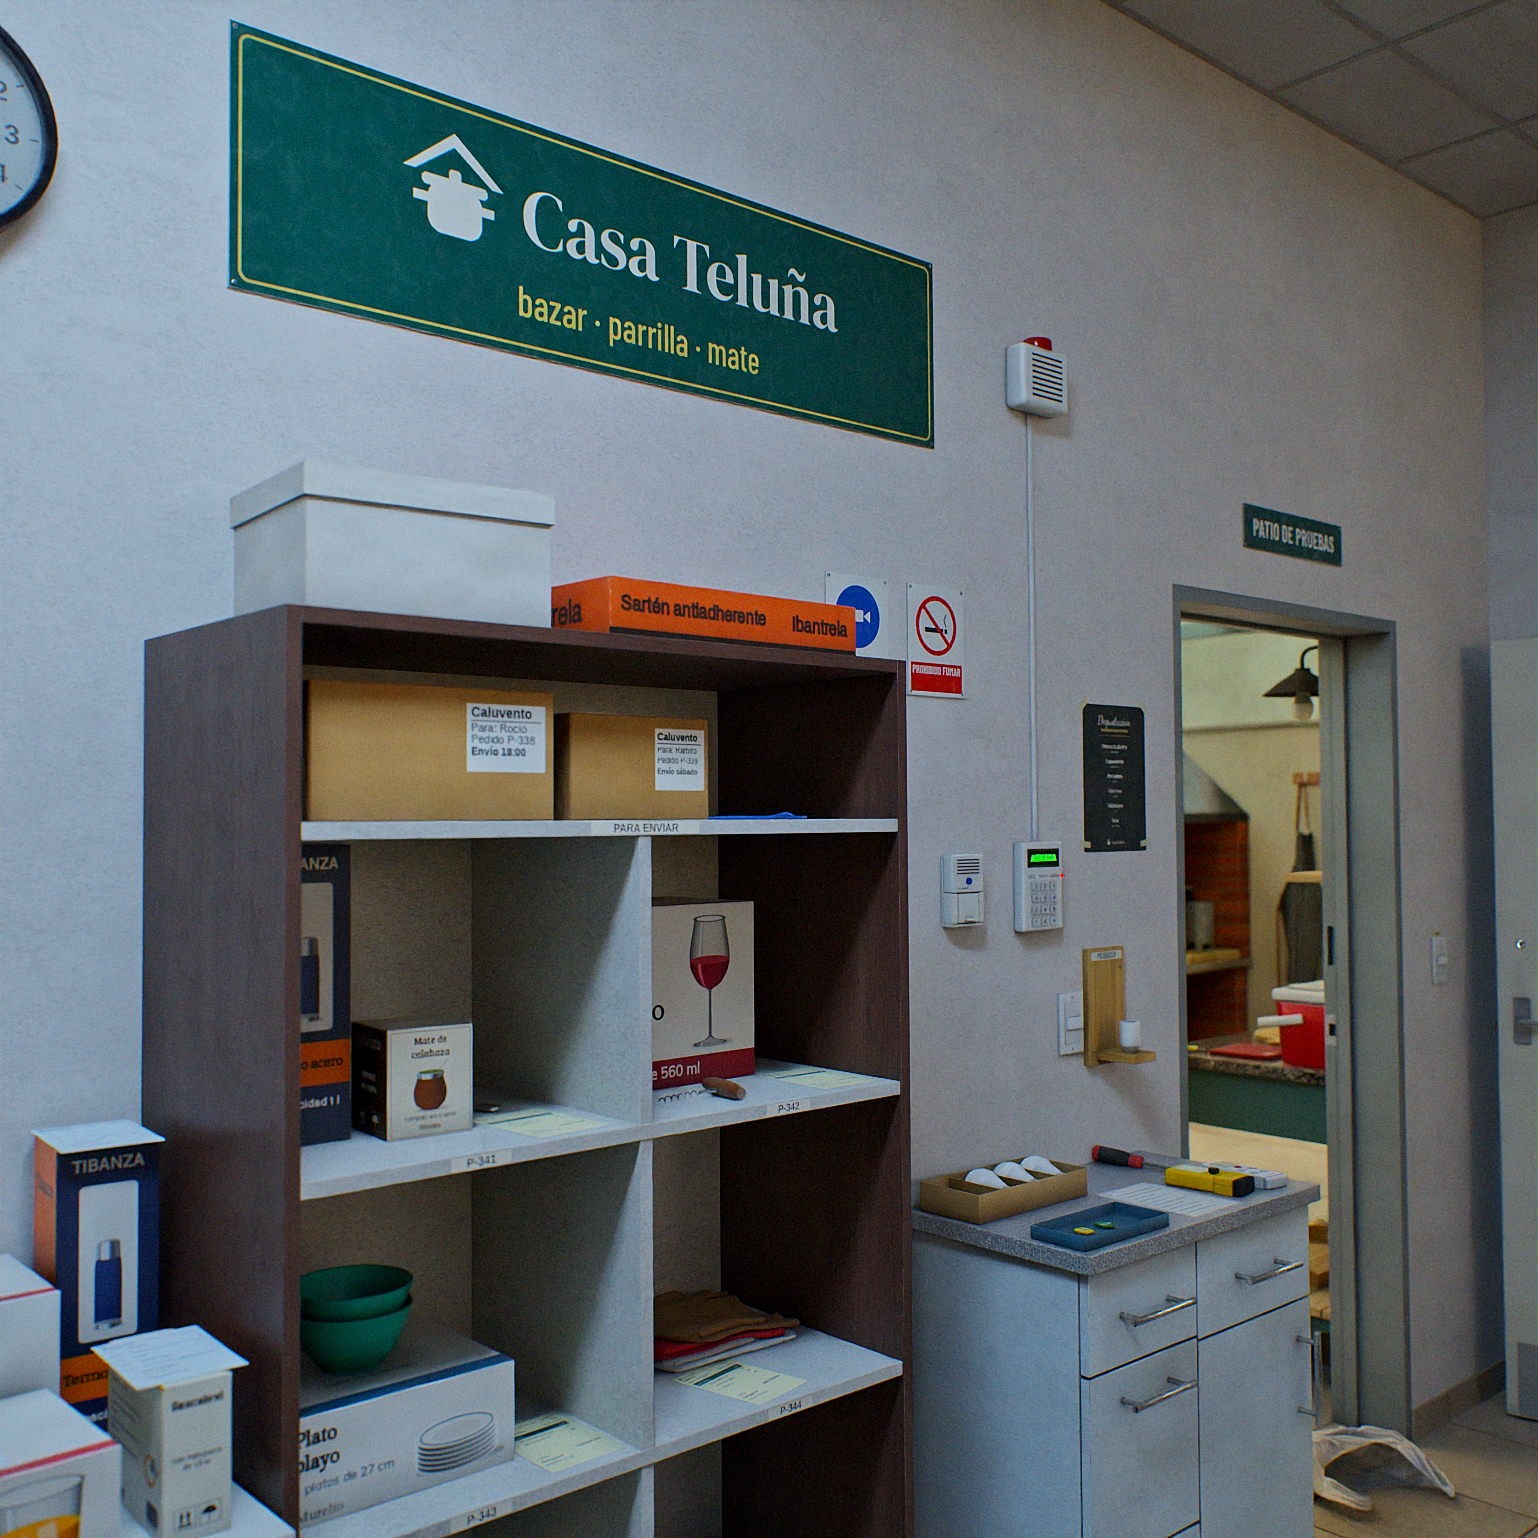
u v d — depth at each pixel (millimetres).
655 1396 1961
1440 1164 4000
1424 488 4049
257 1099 1560
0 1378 1516
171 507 1856
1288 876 4316
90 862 1782
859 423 2641
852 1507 2150
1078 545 3048
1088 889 3038
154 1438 1449
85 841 1779
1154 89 3270
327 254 1996
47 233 1770
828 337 2597
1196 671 12121
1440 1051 4018
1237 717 11840
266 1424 1530
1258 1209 2682
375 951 2006
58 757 1762
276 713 1540
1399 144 3838
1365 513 3832
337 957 1729
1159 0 3153
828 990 2204
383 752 1647
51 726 1758
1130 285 3191
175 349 1865
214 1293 1635
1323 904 4025
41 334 1763
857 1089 2040
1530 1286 3981
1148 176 3246
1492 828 4264
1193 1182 2783
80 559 1784
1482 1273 4144
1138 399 3198
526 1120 1832
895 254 2713
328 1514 1616
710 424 2424
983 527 2857
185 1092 1706
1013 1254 2473
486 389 2154
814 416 2570
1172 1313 2528
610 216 2301
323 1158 1635
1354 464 3802
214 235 1901
